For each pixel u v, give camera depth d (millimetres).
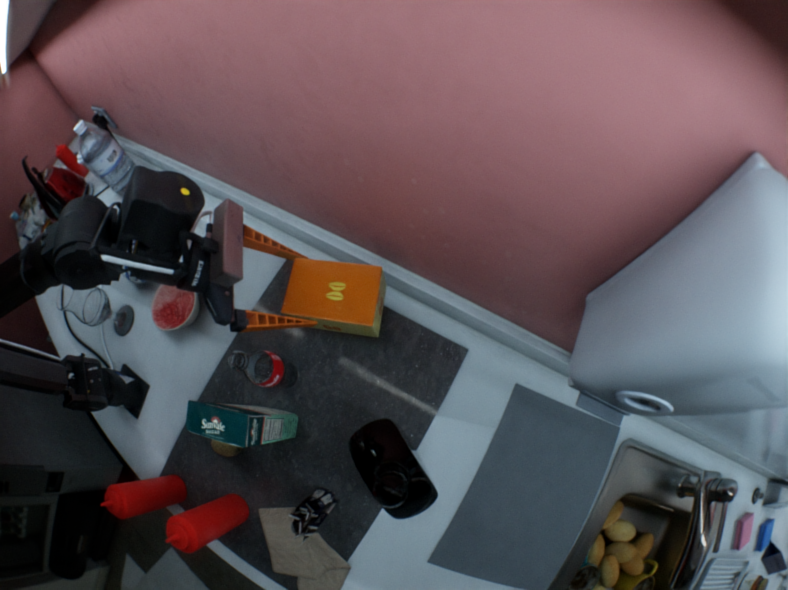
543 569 350
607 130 144
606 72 115
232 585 927
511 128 185
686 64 80
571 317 347
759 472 316
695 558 224
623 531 434
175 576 898
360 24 162
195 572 932
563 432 443
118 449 424
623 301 198
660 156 133
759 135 73
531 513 395
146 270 242
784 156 65
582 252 247
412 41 160
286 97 263
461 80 171
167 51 252
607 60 109
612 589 401
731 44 53
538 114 164
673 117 108
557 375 481
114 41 255
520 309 403
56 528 532
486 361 495
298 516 307
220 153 455
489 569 360
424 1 131
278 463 434
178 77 298
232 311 312
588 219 212
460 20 133
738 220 90
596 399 232
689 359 110
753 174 80
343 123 264
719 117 87
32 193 755
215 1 170
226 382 484
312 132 297
